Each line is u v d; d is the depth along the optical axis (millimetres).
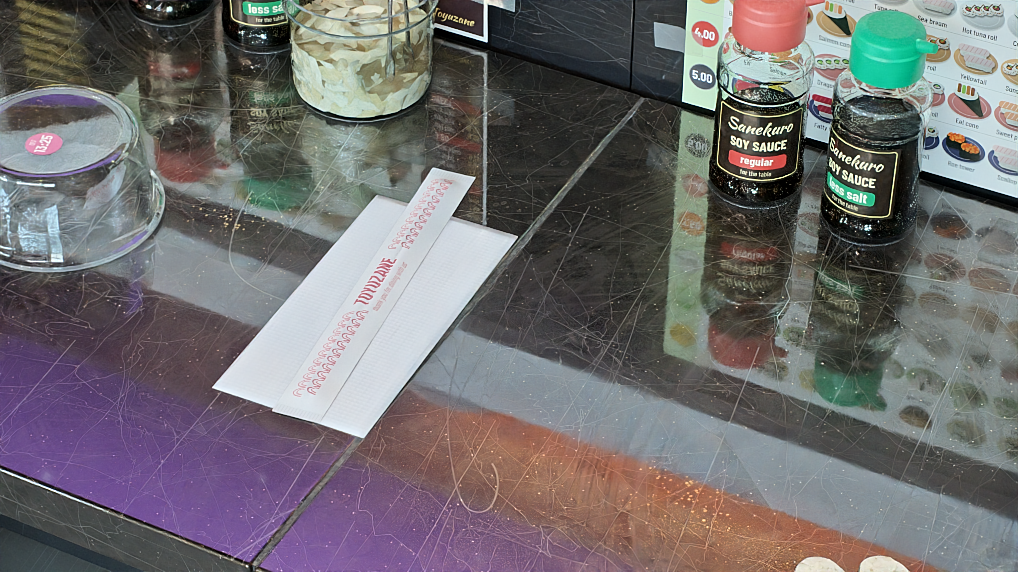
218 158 1679
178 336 1539
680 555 1399
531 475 1447
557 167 1675
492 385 1507
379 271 1579
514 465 1453
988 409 1494
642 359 1526
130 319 1551
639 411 1490
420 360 1522
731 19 1669
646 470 1451
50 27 1798
